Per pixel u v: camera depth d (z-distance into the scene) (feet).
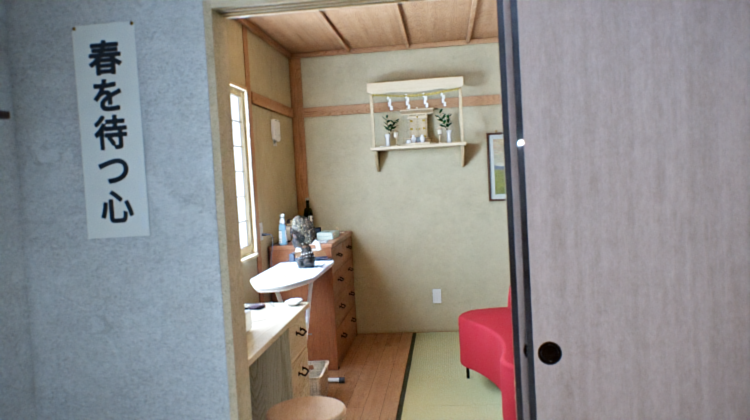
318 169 18.122
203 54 6.083
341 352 15.453
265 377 9.605
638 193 5.867
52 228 6.330
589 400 6.000
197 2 6.066
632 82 5.828
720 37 5.728
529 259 6.001
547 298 5.999
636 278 5.903
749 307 5.807
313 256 12.900
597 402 5.993
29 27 6.261
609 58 5.840
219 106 6.130
